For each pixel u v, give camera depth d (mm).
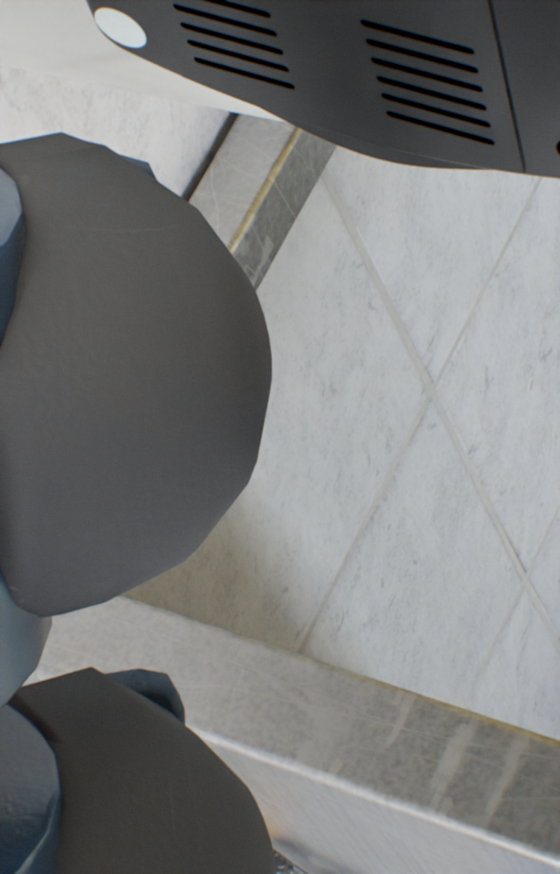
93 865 112
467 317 1214
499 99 304
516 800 734
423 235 1150
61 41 416
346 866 844
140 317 98
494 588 1323
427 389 1197
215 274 102
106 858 112
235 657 796
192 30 326
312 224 1055
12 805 111
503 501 1306
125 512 99
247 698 786
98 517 99
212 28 323
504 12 288
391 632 1223
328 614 1158
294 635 1133
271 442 1070
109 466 98
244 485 107
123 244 99
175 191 955
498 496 1299
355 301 1107
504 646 1355
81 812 113
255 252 949
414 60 306
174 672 801
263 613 1101
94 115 895
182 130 949
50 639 825
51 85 868
